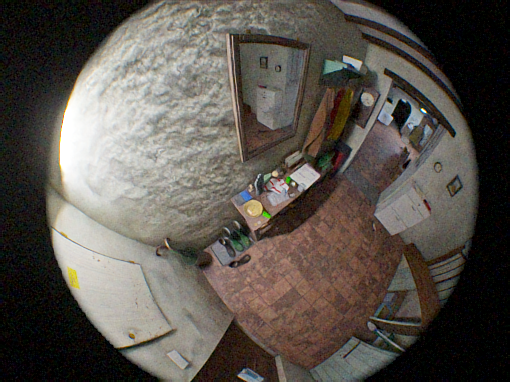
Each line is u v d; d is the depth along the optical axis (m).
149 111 0.321
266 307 1.211
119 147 0.299
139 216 0.570
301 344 0.827
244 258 1.524
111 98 0.158
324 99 0.849
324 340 0.810
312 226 1.809
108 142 0.244
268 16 0.227
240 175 1.025
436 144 0.524
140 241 0.675
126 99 0.214
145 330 0.165
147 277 0.515
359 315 0.944
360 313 0.962
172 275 0.808
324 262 1.512
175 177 0.624
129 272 0.383
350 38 0.444
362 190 2.145
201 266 1.477
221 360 0.334
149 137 0.389
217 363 0.280
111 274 0.240
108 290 0.154
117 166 0.331
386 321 0.502
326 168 1.788
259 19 0.234
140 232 0.636
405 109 4.857
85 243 0.160
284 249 1.640
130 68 0.142
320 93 0.886
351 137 1.778
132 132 0.315
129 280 0.342
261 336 0.951
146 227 0.659
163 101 0.336
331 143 2.052
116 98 0.177
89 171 0.206
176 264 1.000
